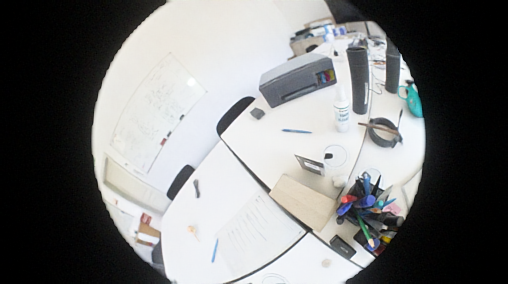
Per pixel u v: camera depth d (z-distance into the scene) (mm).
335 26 1025
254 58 1738
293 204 211
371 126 208
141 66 739
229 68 1592
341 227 154
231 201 405
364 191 130
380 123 212
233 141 641
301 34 1494
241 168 499
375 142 199
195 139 1720
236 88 1808
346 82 400
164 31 677
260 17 1342
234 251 240
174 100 1290
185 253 293
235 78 1723
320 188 242
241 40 1451
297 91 541
